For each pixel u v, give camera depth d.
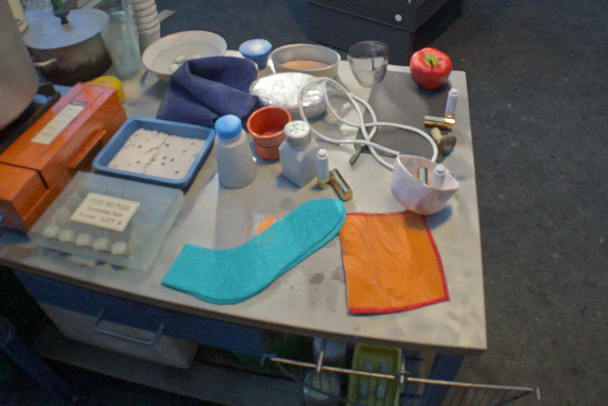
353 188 0.688
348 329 0.495
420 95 0.894
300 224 0.617
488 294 1.338
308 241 0.594
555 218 1.592
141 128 0.773
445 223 0.631
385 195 0.676
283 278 0.552
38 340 0.937
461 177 0.709
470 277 0.555
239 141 0.652
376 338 0.487
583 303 1.293
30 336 0.965
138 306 0.567
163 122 0.763
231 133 0.637
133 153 0.717
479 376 1.118
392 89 0.910
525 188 1.724
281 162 0.689
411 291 0.537
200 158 0.693
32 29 0.891
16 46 0.630
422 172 0.661
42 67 0.869
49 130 0.649
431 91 0.906
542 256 1.452
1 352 0.881
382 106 0.862
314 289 0.540
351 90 0.909
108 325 0.848
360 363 0.943
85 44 0.874
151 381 0.886
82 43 0.863
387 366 0.938
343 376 0.921
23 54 0.649
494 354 1.170
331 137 0.787
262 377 0.912
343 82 0.932
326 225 0.616
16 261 0.541
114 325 0.841
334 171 0.691
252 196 0.668
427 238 0.607
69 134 0.644
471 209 0.653
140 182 0.681
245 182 0.681
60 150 0.619
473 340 0.482
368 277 0.547
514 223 1.578
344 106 0.864
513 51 2.644
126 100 0.861
